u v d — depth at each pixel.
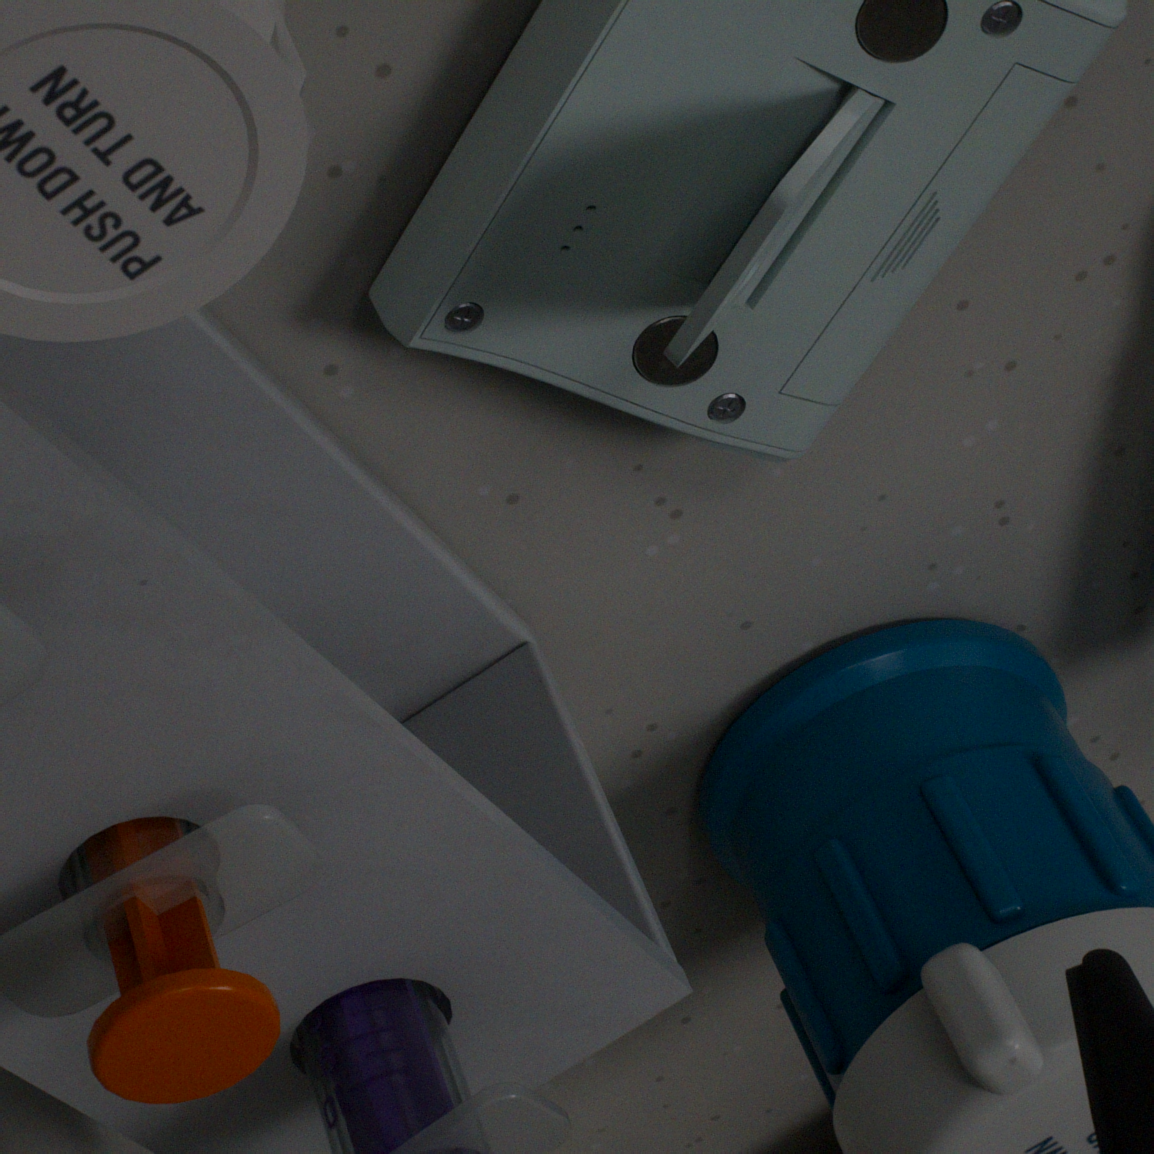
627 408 0.318
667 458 0.349
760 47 0.289
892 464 0.363
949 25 0.291
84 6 0.197
